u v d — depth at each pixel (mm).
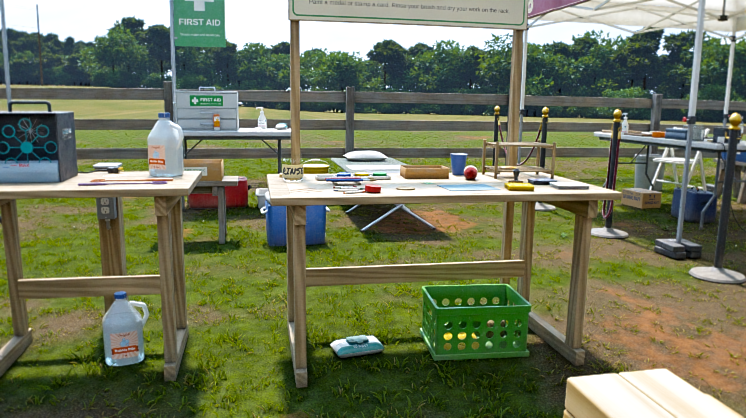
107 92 7083
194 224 4917
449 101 7909
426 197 2068
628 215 5570
